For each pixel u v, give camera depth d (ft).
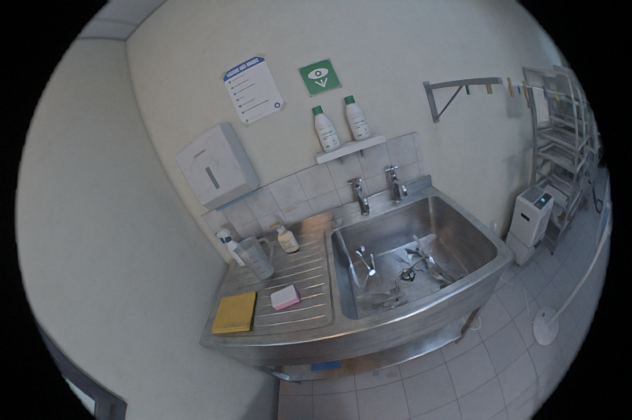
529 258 2.540
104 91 1.054
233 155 2.249
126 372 0.716
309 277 2.242
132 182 1.891
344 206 3.016
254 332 1.764
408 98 2.213
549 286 1.580
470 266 1.920
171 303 2.009
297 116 2.400
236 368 2.490
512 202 3.066
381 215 2.783
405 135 2.486
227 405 1.721
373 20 1.564
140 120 2.064
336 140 2.330
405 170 2.767
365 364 2.683
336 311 1.669
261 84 2.134
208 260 3.203
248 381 2.526
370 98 2.257
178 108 2.166
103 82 0.949
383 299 2.353
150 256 1.961
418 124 2.408
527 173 2.614
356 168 2.764
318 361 1.878
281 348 1.585
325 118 2.193
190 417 1.000
